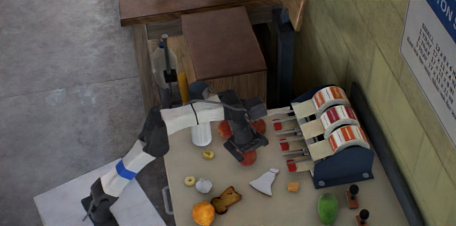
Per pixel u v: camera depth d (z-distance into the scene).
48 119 3.717
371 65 2.270
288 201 2.153
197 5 2.963
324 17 2.731
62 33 4.249
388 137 2.216
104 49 4.123
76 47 4.146
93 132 3.638
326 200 2.055
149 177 3.408
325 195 2.066
